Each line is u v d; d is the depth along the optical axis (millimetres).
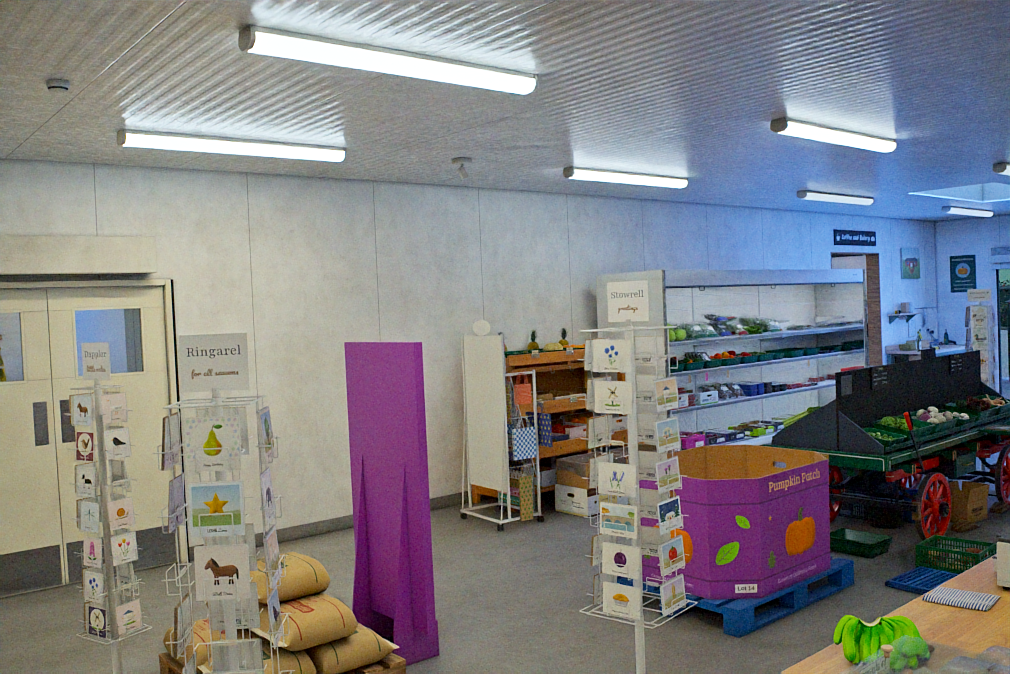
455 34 3675
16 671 4520
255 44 3435
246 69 4036
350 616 4028
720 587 4832
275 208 7056
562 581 5769
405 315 7844
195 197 6638
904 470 5899
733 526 4815
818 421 6069
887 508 6632
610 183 8473
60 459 6026
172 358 6493
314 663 4000
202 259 6673
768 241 11407
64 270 5839
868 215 12999
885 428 6075
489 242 8455
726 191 9457
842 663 2116
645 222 9880
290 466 7128
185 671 2567
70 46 3543
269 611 2587
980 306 7634
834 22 3689
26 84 4055
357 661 4040
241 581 2500
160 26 3373
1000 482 6923
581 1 3333
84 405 3827
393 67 3850
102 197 6204
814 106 5344
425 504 4398
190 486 2482
